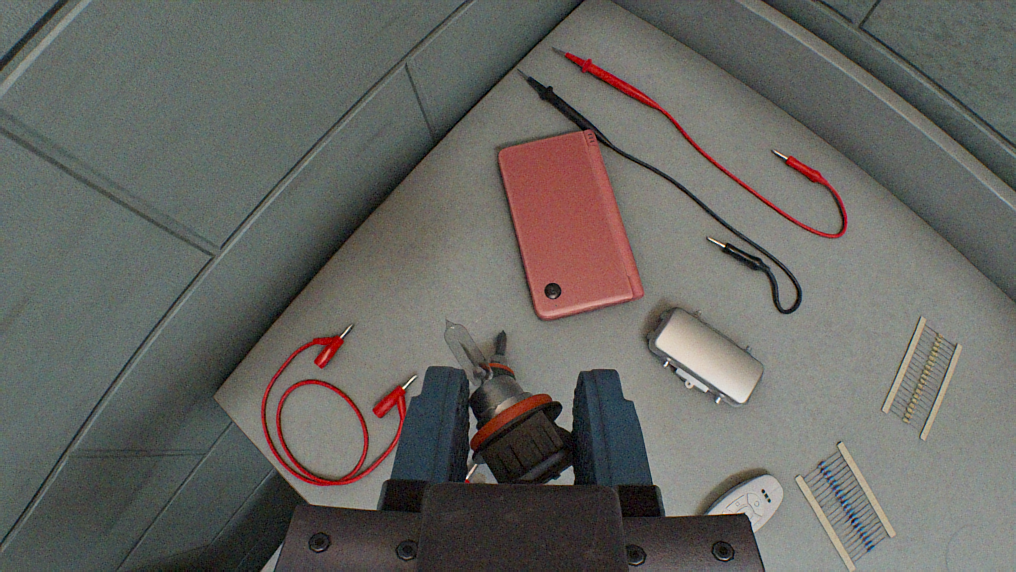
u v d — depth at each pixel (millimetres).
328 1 287
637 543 96
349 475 423
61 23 170
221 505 643
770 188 461
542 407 150
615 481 116
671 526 99
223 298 393
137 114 233
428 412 135
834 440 402
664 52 504
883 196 451
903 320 421
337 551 95
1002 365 401
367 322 457
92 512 397
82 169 223
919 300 424
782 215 453
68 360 286
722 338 409
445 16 385
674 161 474
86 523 398
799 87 440
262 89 294
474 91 500
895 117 382
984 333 410
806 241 446
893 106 377
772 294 437
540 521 78
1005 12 269
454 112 497
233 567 858
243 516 738
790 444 405
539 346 441
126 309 309
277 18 267
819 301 432
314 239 448
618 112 490
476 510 79
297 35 287
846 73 388
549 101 498
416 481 115
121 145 236
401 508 109
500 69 510
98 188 239
